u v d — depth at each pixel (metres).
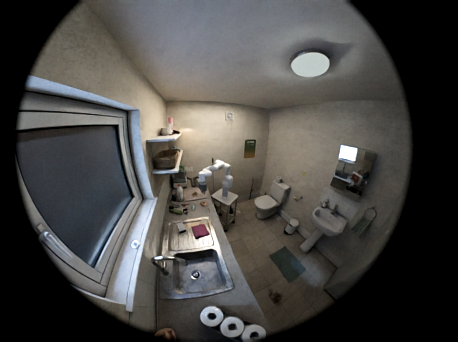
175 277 0.330
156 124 1.020
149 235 0.465
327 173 0.876
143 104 0.654
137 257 0.244
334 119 0.753
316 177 1.048
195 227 0.789
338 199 0.637
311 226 0.924
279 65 0.478
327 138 0.889
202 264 0.517
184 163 1.776
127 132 0.594
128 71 0.368
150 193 0.737
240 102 1.695
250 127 1.983
